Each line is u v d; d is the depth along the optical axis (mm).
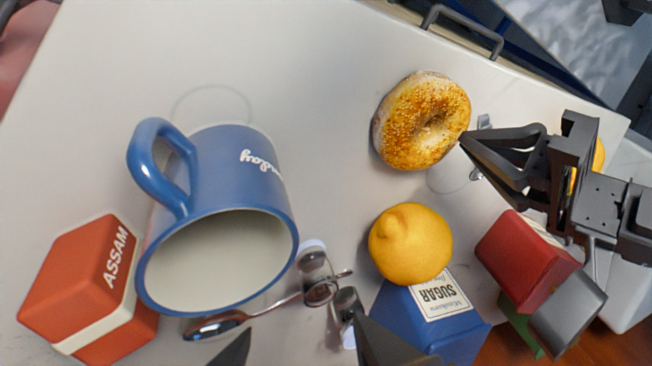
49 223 170
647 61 2363
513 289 384
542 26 620
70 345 147
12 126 154
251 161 202
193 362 241
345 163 298
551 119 477
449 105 316
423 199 367
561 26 652
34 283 147
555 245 431
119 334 162
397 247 289
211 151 196
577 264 426
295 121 262
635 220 223
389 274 288
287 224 185
